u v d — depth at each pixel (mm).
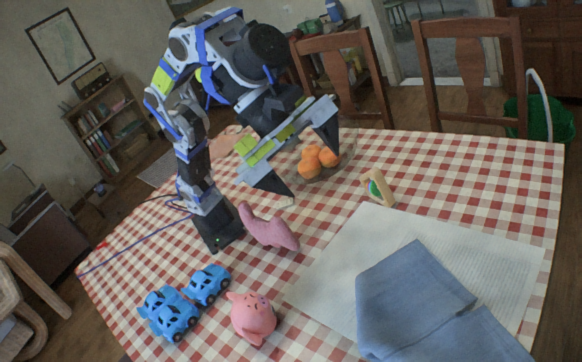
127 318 756
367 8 2586
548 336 946
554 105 1502
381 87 1397
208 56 421
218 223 885
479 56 1054
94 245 2776
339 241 719
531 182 622
